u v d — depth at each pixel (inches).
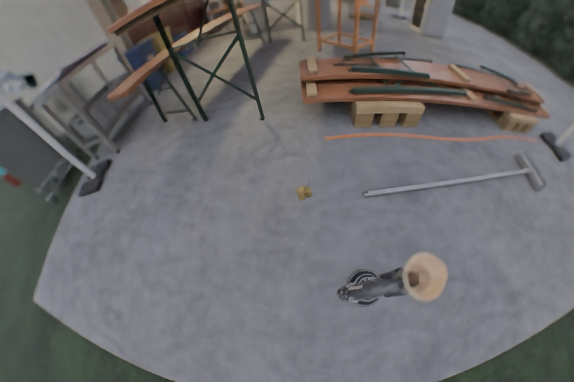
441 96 33.61
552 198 23.42
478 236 23.68
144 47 54.53
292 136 39.24
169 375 17.08
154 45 63.02
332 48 66.69
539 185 23.97
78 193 39.50
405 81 37.17
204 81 61.77
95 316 20.95
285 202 31.13
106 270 26.19
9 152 21.78
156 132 47.81
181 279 25.36
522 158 28.21
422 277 10.39
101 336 19.04
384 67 36.11
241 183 34.07
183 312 22.57
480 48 78.22
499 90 31.82
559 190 23.86
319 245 26.83
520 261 19.51
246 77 57.91
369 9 129.34
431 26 75.84
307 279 24.41
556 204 22.44
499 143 33.60
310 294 23.29
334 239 27.07
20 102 24.24
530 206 23.96
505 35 118.20
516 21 94.41
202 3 115.01
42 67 40.71
